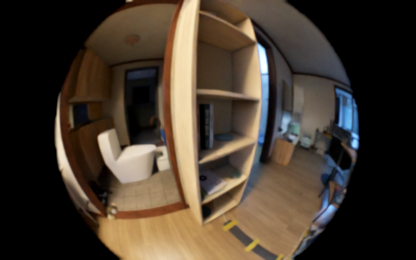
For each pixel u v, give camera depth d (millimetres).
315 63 653
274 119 1241
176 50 393
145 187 948
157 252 213
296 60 1080
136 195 782
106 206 397
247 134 611
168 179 1171
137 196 772
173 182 1127
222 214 699
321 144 1335
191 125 307
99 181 672
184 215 679
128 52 1026
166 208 727
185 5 239
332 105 797
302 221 265
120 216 406
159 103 2221
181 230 510
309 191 577
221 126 691
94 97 715
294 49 759
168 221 580
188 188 550
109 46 474
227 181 613
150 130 3603
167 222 567
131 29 447
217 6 214
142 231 375
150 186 986
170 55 396
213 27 284
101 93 925
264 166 1396
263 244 272
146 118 3749
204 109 401
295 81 1839
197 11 164
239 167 712
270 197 787
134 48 996
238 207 760
